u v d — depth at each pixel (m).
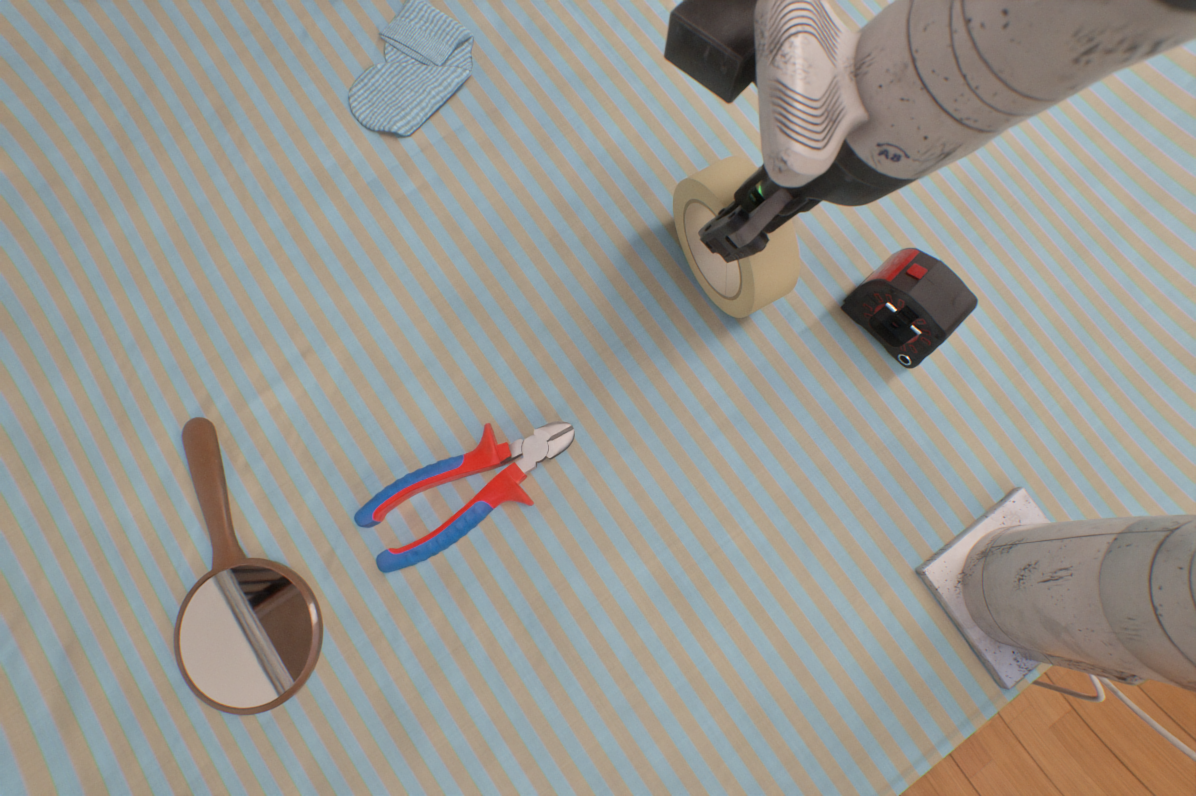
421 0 0.591
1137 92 0.590
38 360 0.530
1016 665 0.474
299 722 0.473
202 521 0.503
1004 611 0.435
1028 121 0.585
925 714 0.477
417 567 0.497
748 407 0.525
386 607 0.491
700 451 0.517
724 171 0.454
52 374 0.527
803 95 0.267
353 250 0.552
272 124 0.577
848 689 0.481
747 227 0.355
